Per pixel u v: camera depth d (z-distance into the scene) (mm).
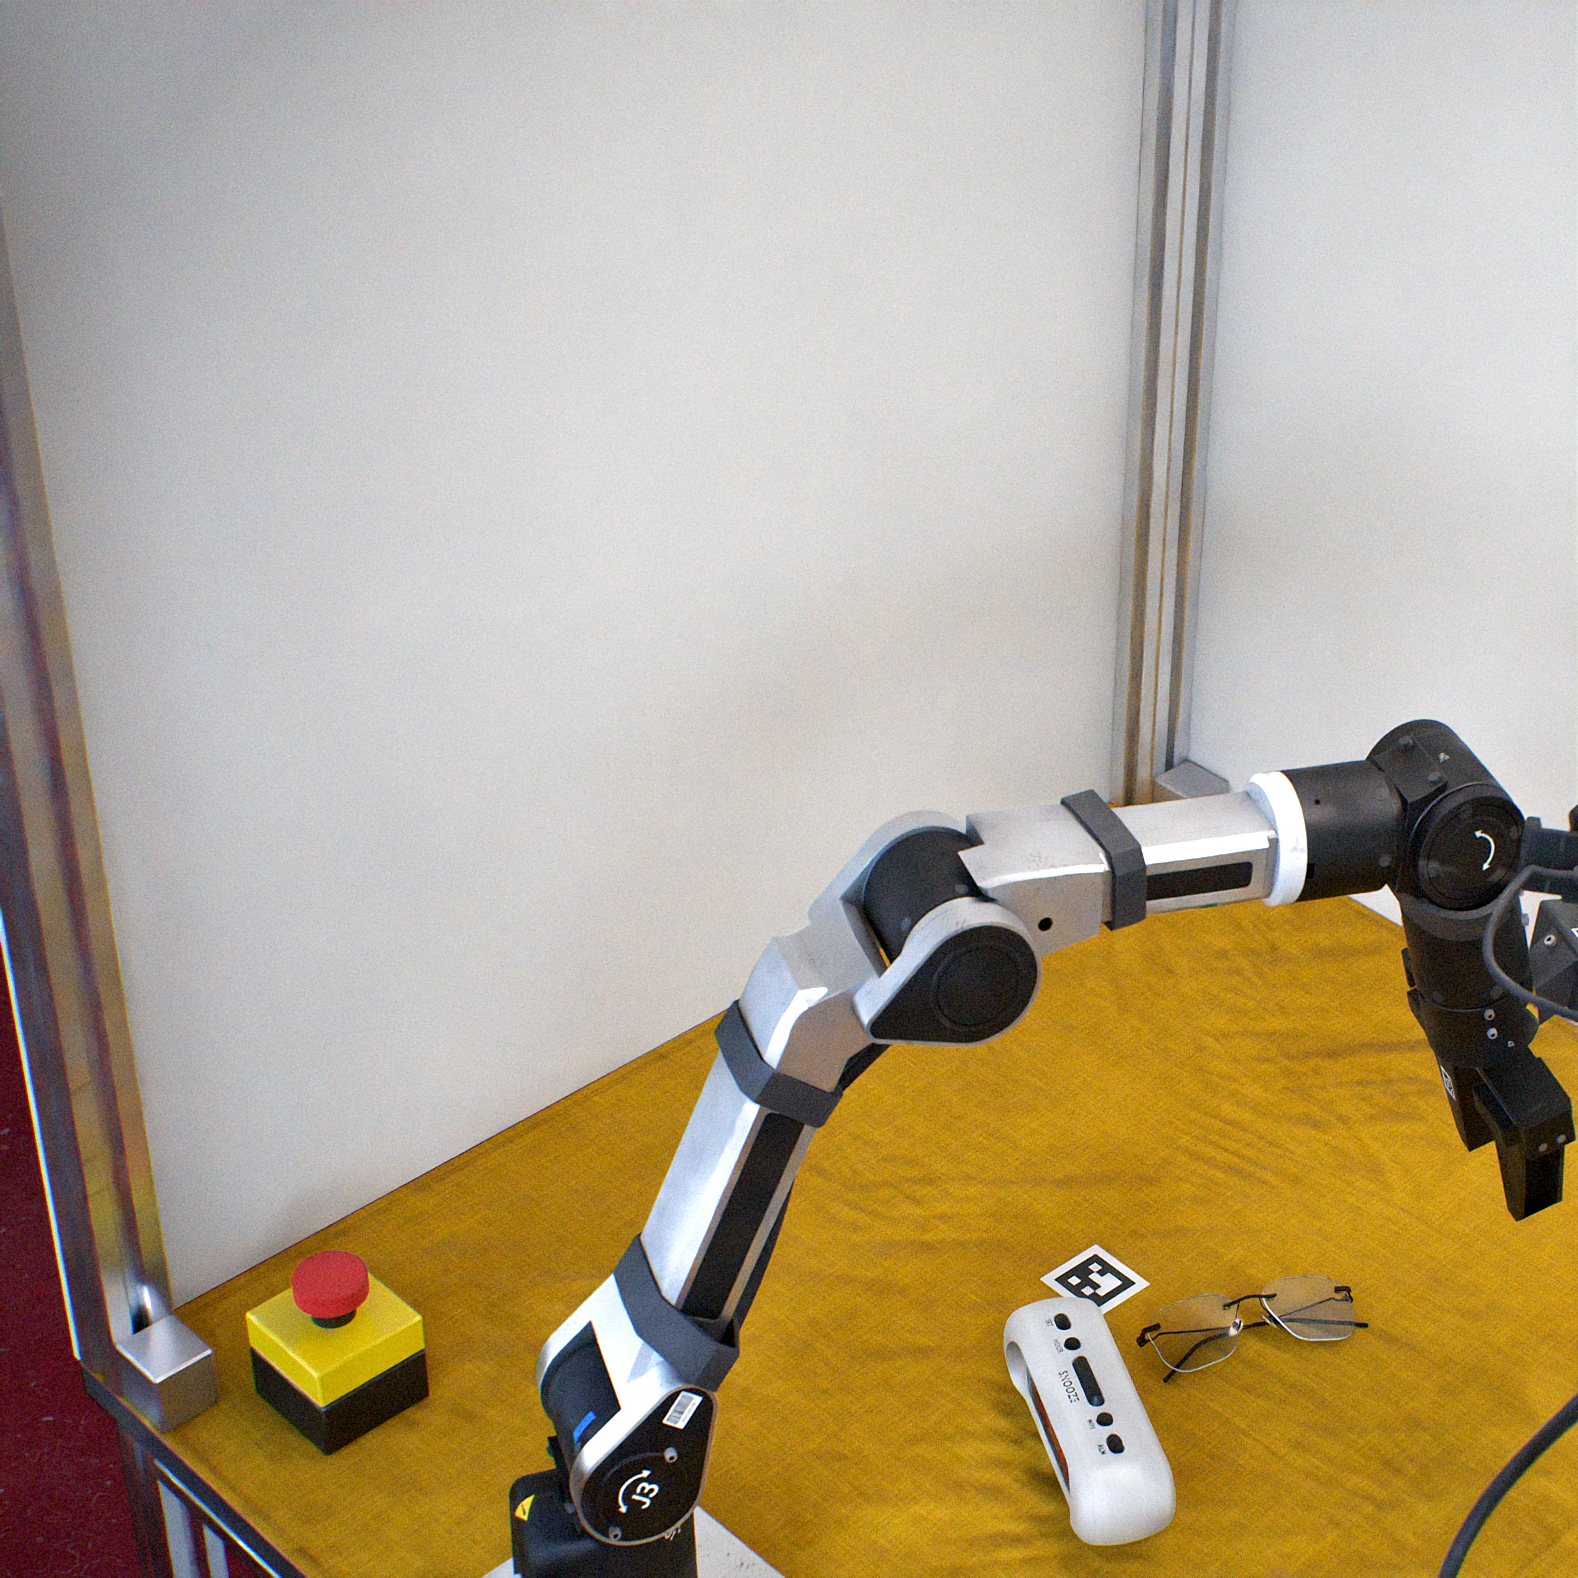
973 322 1927
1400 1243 1866
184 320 1510
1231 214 1997
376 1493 1660
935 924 1372
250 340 1543
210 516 1567
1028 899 1393
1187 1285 1826
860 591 1949
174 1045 1687
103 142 1440
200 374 1529
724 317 1771
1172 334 2017
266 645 1625
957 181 1867
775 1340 1771
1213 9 1924
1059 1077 1977
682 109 1688
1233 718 2170
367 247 1572
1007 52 1854
